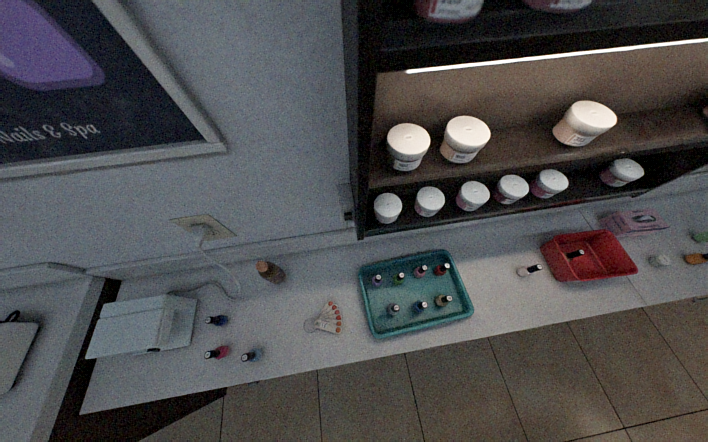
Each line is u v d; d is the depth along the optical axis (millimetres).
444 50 155
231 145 311
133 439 658
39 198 342
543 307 624
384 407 1172
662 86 327
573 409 1161
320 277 669
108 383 553
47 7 164
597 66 279
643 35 169
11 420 468
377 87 256
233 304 636
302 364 567
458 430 1127
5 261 494
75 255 521
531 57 180
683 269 669
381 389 1208
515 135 343
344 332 600
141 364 571
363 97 178
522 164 316
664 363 1249
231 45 208
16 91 208
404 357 1275
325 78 250
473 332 597
